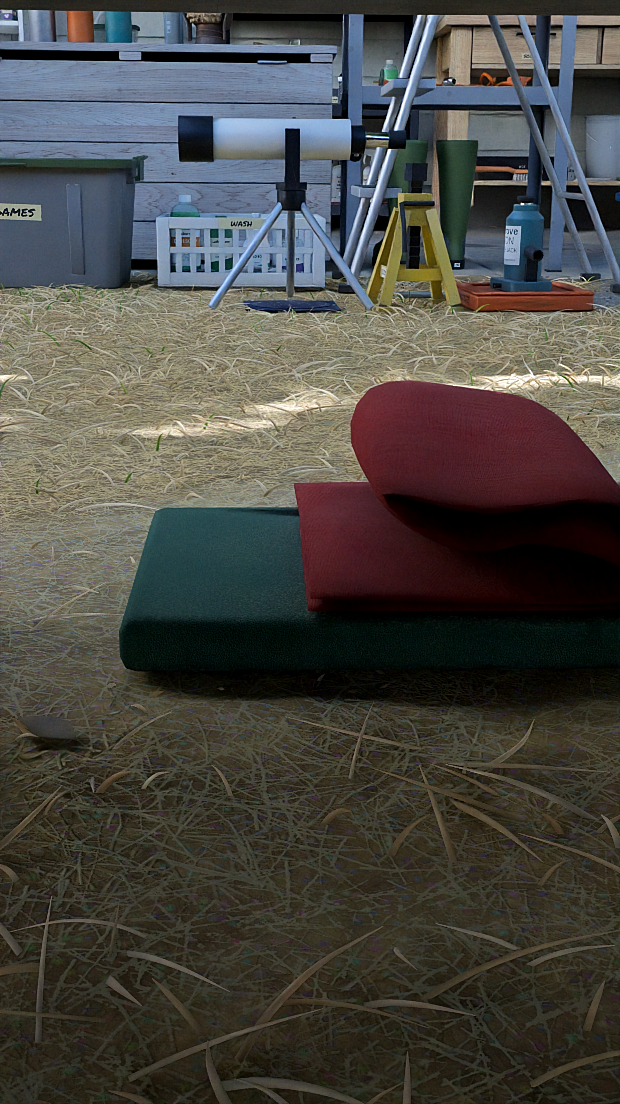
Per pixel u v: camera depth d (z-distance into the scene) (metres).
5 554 1.040
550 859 0.589
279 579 0.858
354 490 1.013
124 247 3.292
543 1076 0.448
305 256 3.204
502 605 0.793
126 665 0.788
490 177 6.160
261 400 1.761
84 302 2.763
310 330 2.485
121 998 0.493
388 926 0.538
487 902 0.555
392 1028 0.476
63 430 1.539
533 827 0.617
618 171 6.214
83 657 0.825
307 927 0.537
